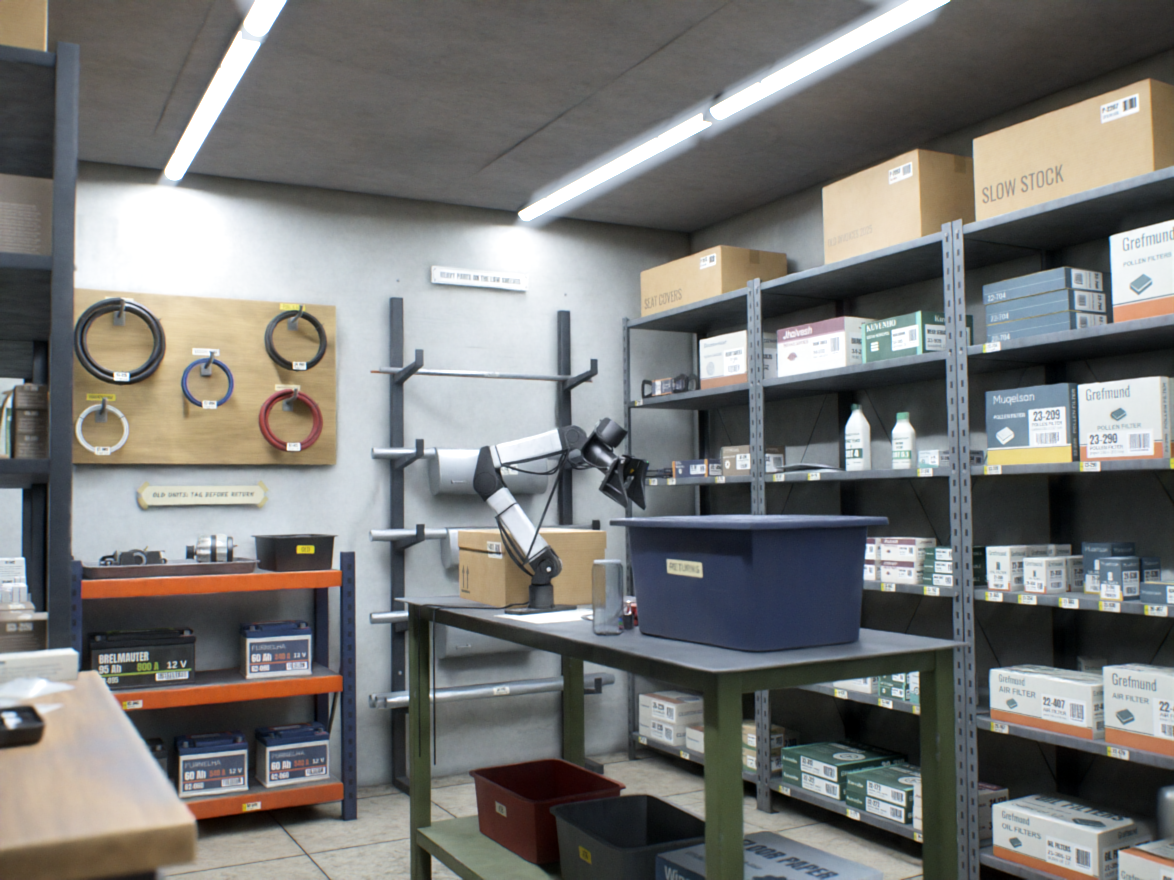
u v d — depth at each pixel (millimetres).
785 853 2254
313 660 4535
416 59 3298
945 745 2130
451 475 4682
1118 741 2897
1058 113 3090
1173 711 2758
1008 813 3203
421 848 3204
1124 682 2884
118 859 972
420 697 3226
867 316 4405
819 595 2107
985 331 3879
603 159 4307
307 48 3202
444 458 4680
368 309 4718
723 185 4689
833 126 3947
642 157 4110
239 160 4247
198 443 4314
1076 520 3543
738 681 1905
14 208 2004
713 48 3245
